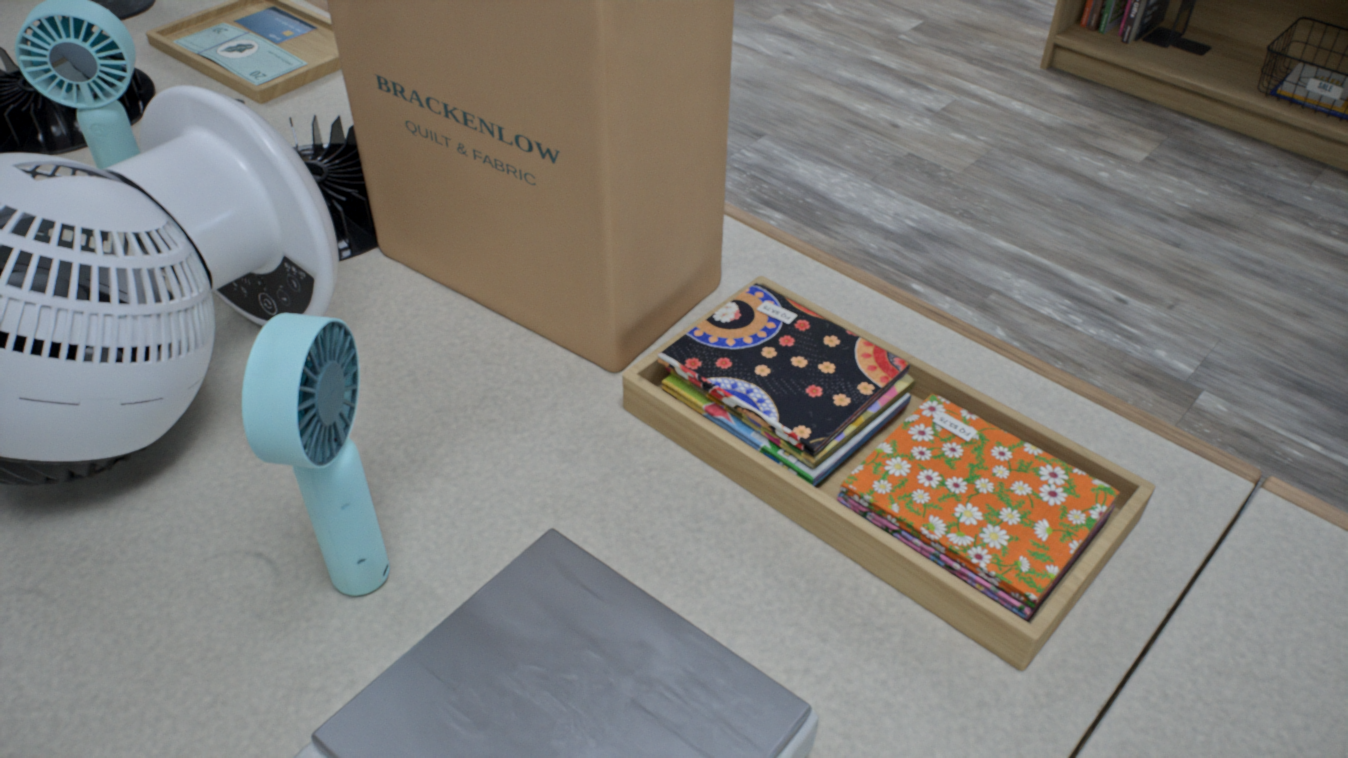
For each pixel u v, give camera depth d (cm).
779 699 57.3
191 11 127.8
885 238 252.5
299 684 62.8
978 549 65.8
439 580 68.3
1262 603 67.7
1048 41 309.6
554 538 65.0
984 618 63.6
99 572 68.5
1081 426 78.9
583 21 64.0
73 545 70.1
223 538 70.6
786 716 56.6
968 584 66.6
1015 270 244.0
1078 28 311.9
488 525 71.6
